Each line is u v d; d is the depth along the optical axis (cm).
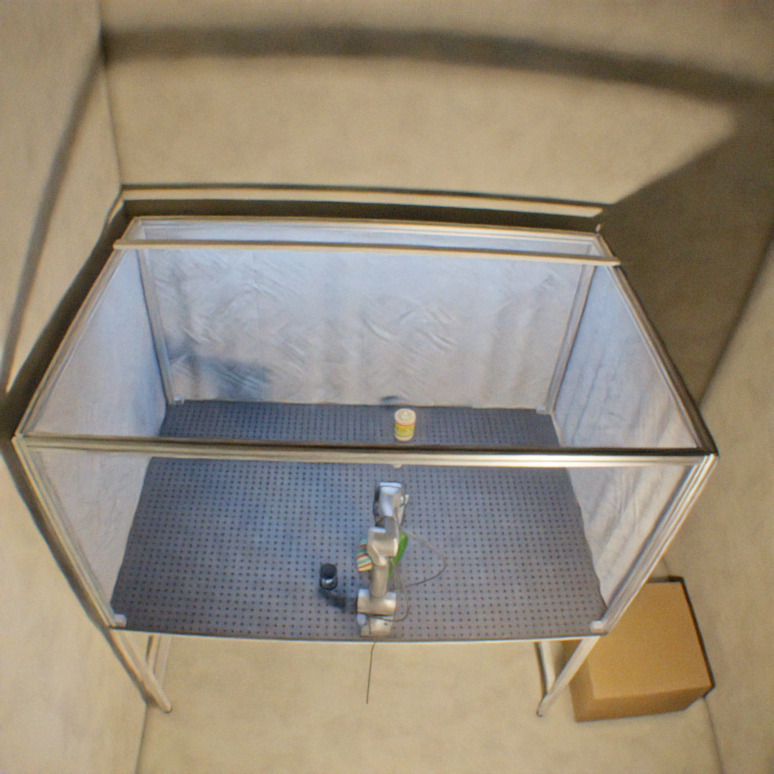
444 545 212.5
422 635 187.3
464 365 249.5
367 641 186.7
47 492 138.8
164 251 212.5
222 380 251.6
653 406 170.6
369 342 240.1
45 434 129.0
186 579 196.2
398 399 260.9
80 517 167.4
